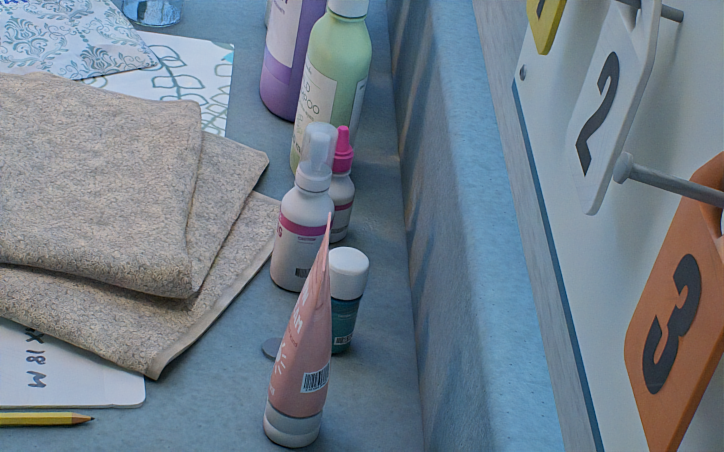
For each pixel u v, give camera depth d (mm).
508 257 749
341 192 952
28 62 1094
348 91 975
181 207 925
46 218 882
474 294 722
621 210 453
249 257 936
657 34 400
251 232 961
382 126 1127
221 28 1224
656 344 352
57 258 844
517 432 630
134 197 922
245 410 816
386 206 1027
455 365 743
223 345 862
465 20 994
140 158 964
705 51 393
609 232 463
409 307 928
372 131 1117
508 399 649
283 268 910
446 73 922
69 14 1150
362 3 960
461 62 937
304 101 1003
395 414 835
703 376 321
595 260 475
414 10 1100
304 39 1061
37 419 772
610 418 436
